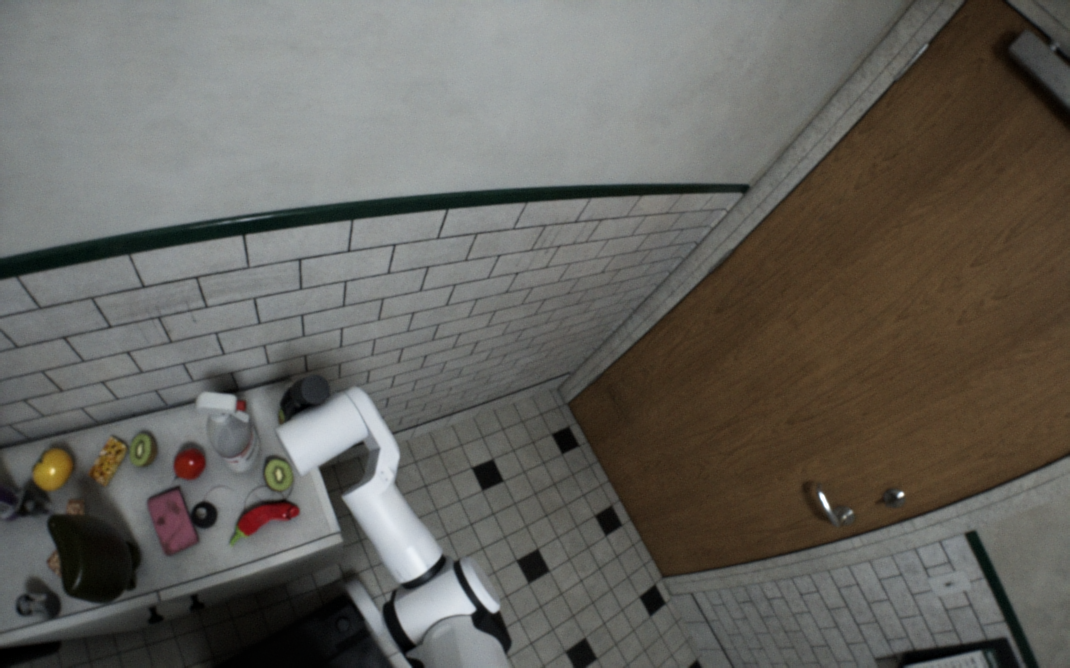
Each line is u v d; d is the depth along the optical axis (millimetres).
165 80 303
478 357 1283
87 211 344
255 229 496
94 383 535
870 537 982
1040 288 617
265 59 346
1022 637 616
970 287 742
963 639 746
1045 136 557
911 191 816
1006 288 677
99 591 378
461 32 431
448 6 397
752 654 1359
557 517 1735
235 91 354
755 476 1296
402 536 473
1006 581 674
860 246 942
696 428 1471
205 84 330
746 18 593
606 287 1302
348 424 491
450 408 1595
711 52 633
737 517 1373
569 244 965
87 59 243
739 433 1328
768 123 920
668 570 1693
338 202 551
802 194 1040
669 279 1448
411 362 1087
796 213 1064
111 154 320
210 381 713
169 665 883
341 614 1068
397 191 591
